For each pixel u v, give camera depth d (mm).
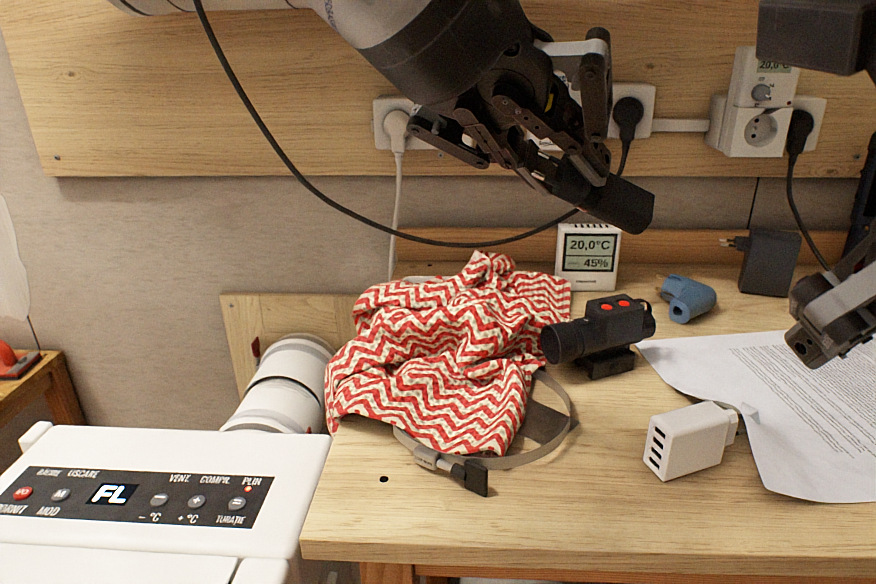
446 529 413
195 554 559
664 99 764
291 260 919
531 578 475
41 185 889
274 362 884
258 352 955
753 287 748
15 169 880
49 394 1019
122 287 959
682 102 764
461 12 248
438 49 256
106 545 564
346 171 832
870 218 720
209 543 562
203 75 786
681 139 785
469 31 254
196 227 904
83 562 544
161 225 906
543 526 414
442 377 559
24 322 1002
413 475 463
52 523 583
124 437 707
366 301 686
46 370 978
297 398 827
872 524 408
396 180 853
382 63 268
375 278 924
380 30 247
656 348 635
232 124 813
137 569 537
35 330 1008
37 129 831
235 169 841
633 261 855
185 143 828
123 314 982
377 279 925
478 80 273
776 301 736
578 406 543
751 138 709
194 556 550
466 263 865
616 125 738
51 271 954
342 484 455
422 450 461
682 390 549
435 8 242
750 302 735
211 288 950
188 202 887
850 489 439
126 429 722
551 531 410
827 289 193
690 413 450
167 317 979
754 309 717
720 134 735
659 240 839
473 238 855
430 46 254
